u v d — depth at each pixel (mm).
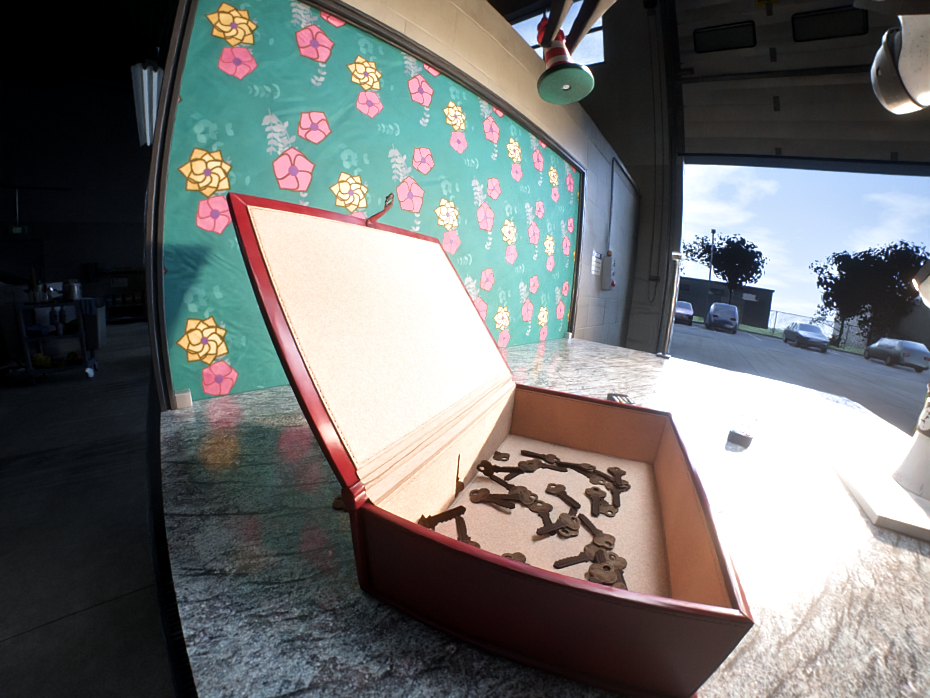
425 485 254
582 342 1477
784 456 406
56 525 763
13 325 1661
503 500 314
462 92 793
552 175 1231
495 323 1128
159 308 401
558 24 222
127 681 429
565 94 265
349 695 126
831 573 175
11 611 433
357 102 589
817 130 1577
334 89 542
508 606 153
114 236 5146
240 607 166
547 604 142
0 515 681
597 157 1829
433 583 175
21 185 3348
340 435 197
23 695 299
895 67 177
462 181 877
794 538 229
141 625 578
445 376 329
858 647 110
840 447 386
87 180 4348
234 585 183
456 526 282
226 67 381
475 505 315
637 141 2748
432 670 149
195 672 113
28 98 2998
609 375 905
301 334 208
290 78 470
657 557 233
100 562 710
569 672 142
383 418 235
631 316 3135
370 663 149
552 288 1391
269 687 119
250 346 561
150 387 2369
